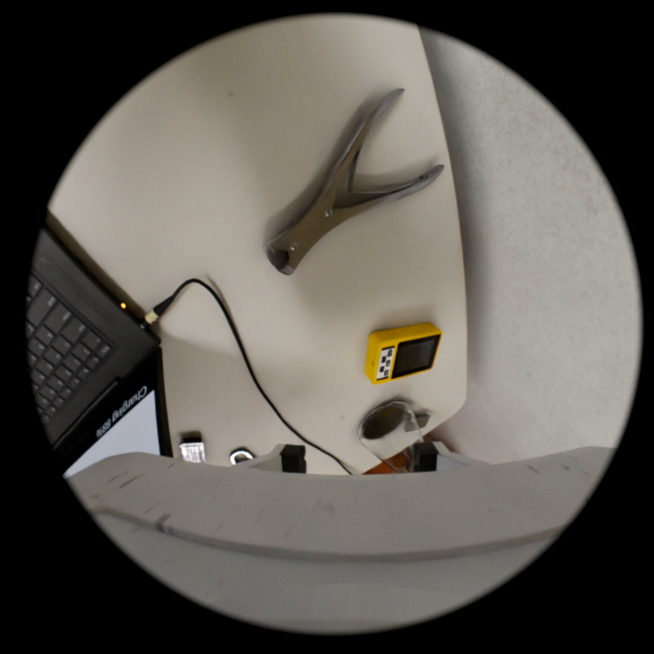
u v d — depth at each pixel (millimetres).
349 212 240
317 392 355
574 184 177
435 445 119
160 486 66
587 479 54
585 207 178
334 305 302
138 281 210
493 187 268
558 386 317
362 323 329
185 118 166
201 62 148
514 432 489
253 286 257
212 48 145
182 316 242
